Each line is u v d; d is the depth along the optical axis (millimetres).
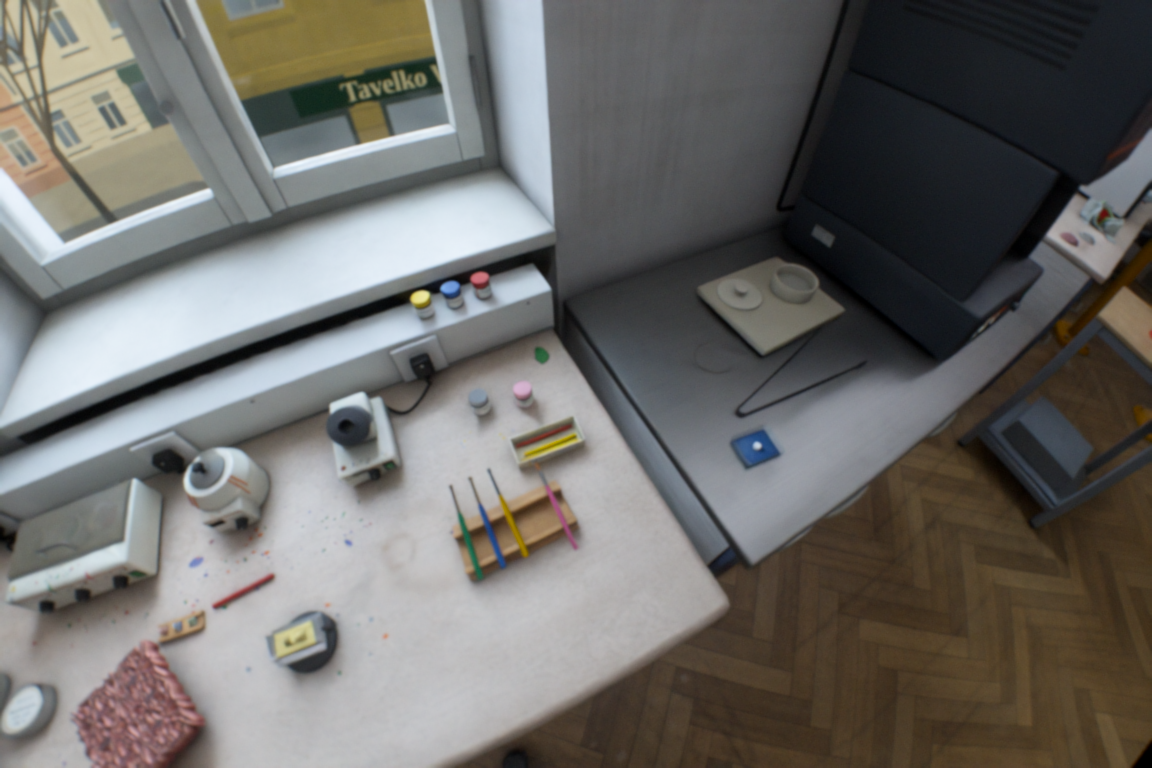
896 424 699
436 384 752
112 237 660
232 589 517
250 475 572
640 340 842
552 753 967
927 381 760
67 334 634
